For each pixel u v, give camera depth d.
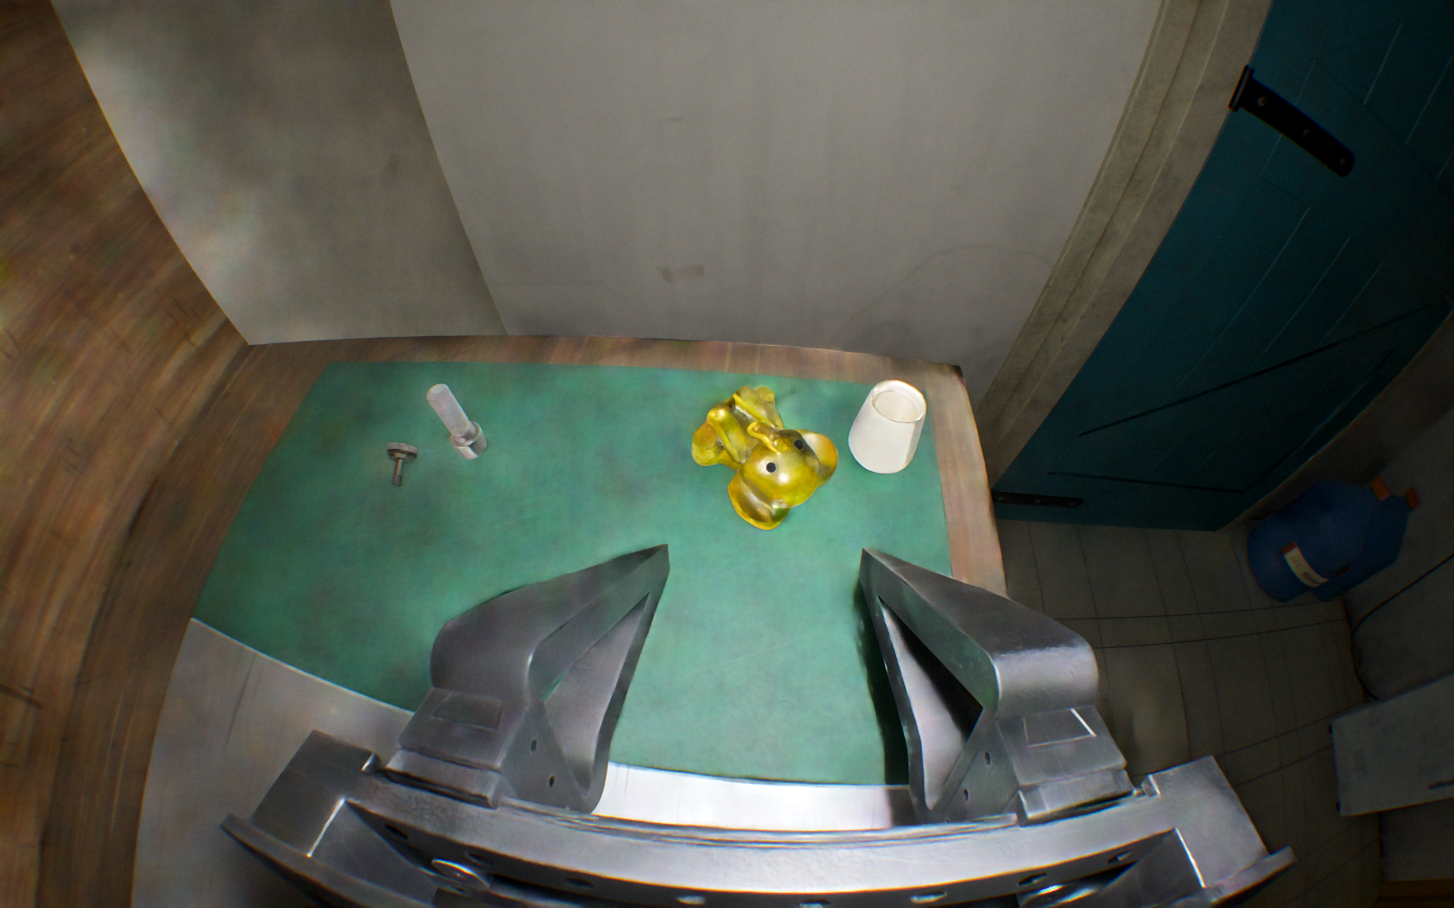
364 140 0.419
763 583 0.207
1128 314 0.600
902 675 0.104
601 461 0.243
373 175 0.452
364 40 0.354
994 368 0.819
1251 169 0.357
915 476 0.238
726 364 0.287
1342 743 0.631
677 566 0.212
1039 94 0.428
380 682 0.175
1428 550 0.574
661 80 0.483
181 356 0.249
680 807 0.149
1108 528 1.143
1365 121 0.210
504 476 0.237
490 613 0.080
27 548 0.109
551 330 0.853
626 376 0.276
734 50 0.448
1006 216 0.577
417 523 0.221
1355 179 0.278
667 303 0.785
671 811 0.148
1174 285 0.537
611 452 0.246
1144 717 0.853
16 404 0.099
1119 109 0.410
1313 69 0.210
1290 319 0.516
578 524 0.223
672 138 0.548
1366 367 0.514
